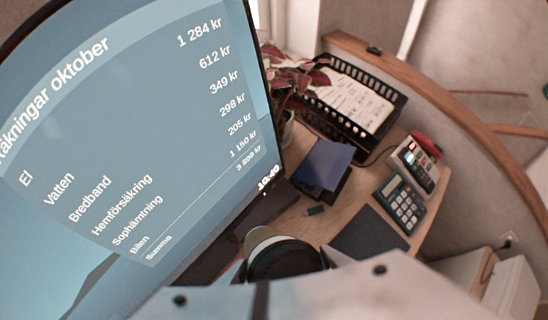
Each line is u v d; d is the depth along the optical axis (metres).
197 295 0.070
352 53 0.619
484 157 0.410
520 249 0.307
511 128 0.850
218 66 0.193
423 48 1.859
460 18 1.155
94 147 0.132
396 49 1.510
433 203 0.478
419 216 0.451
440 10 1.306
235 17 0.175
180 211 0.244
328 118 0.549
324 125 0.579
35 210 0.096
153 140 0.176
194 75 0.178
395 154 0.520
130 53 0.122
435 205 0.474
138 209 0.192
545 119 0.645
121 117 0.142
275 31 0.700
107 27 0.097
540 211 0.217
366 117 0.550
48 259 0.112
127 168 0.165
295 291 0.065
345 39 0.648
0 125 0.054
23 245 0.085
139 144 0.166
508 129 0.876
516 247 0.331
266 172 0.362
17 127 0.069
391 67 0.551
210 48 0.175
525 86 0.806
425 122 0.564
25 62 0.057
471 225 0.557
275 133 0.329
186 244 0.280
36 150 0.088
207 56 0.177
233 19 0.174
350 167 0.554
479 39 1.106
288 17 0.663
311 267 0.149
